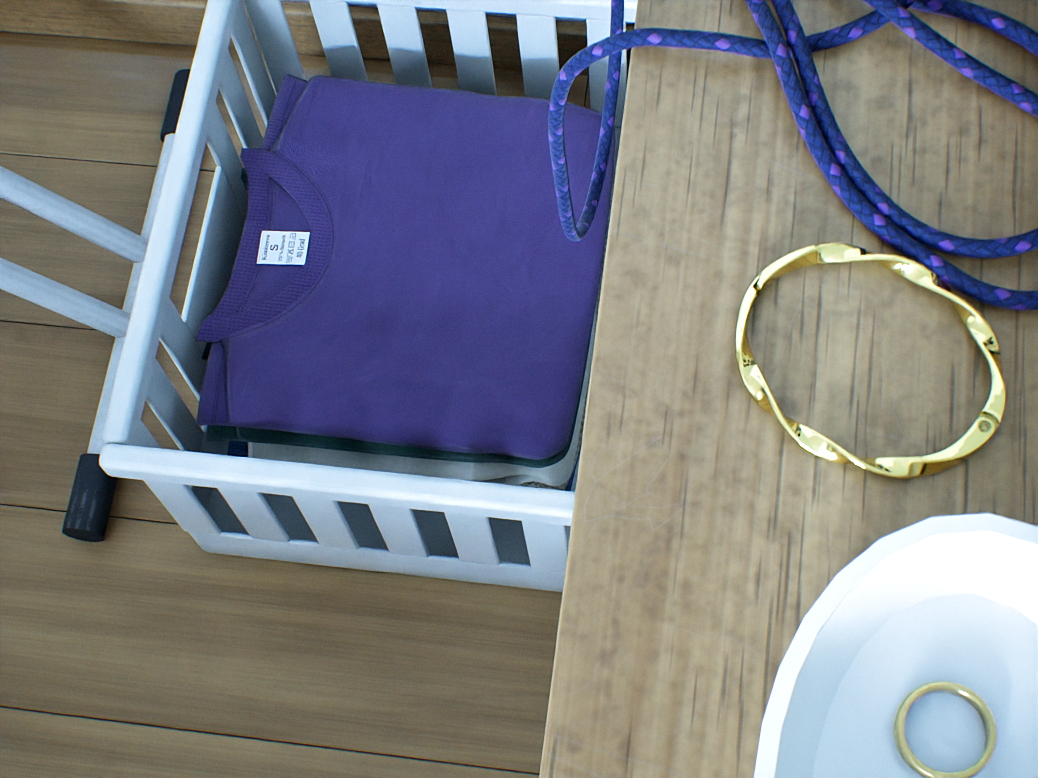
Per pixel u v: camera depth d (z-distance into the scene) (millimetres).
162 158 1249
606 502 385
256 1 1118
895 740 353
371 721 1096
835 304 400
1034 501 378
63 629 1136
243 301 1072
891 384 391
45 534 1163
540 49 1124
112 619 1136
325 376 1035
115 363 1184
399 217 1083
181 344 1062
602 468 388
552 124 477
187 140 1045
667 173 418
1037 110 413
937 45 418
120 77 1309
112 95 1303
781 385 393
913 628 364
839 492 382
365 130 1107
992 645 361
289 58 1177
